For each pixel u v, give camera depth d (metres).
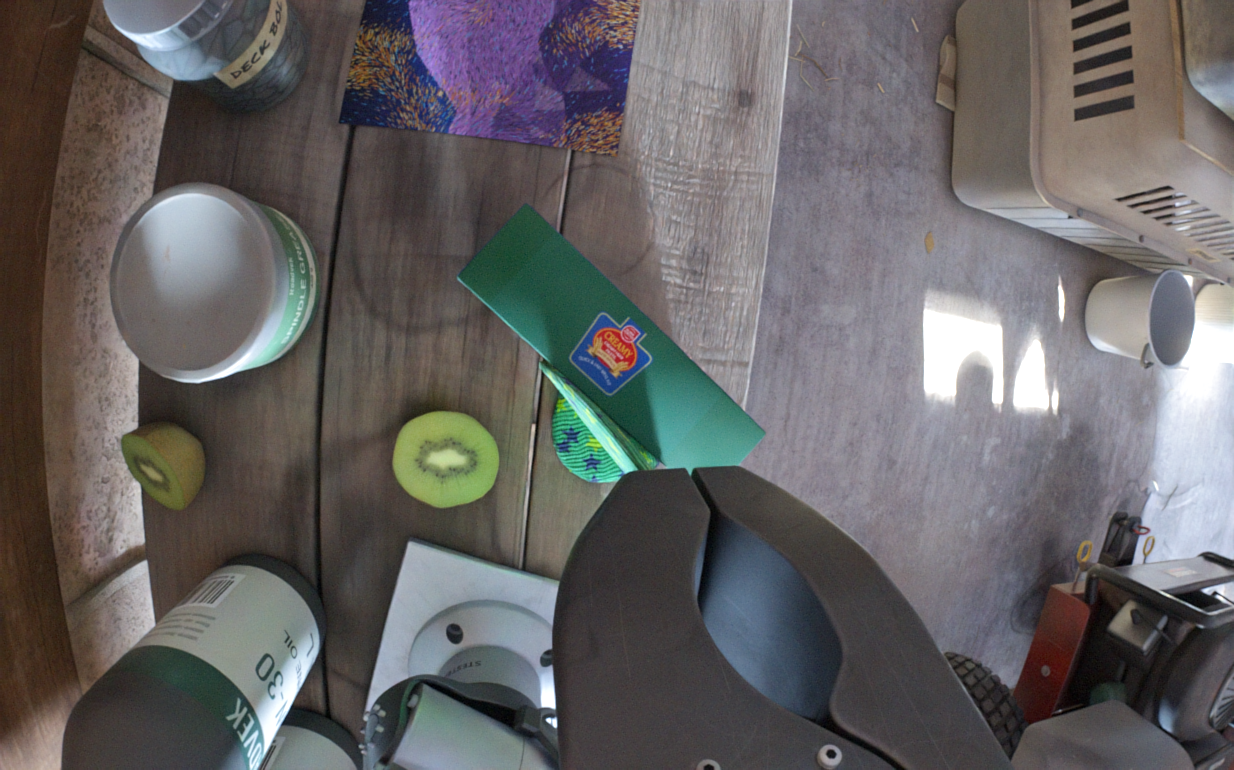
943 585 1.450
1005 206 1.182
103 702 0.163
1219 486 1.729
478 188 0.319
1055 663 1.089
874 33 1.211
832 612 0.091
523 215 0.202
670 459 0.224
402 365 0.324
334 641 0.336
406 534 0.337
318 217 0.304
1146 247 1.062
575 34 0.316
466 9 0.301
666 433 0.222
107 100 0.289
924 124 1.264
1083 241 1.323
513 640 0.328
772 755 0.068
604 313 0.212
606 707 0.075
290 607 0.290
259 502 0.317
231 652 0.227
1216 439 1.682
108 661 0.335
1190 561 1.108
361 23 0.291
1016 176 1.033
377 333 0.319
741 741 0.070
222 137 0.285
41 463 0.228
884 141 1.249
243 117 0.286
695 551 0.107
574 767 0.066
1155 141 0.719
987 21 1.095
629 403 0.218
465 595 0.339
